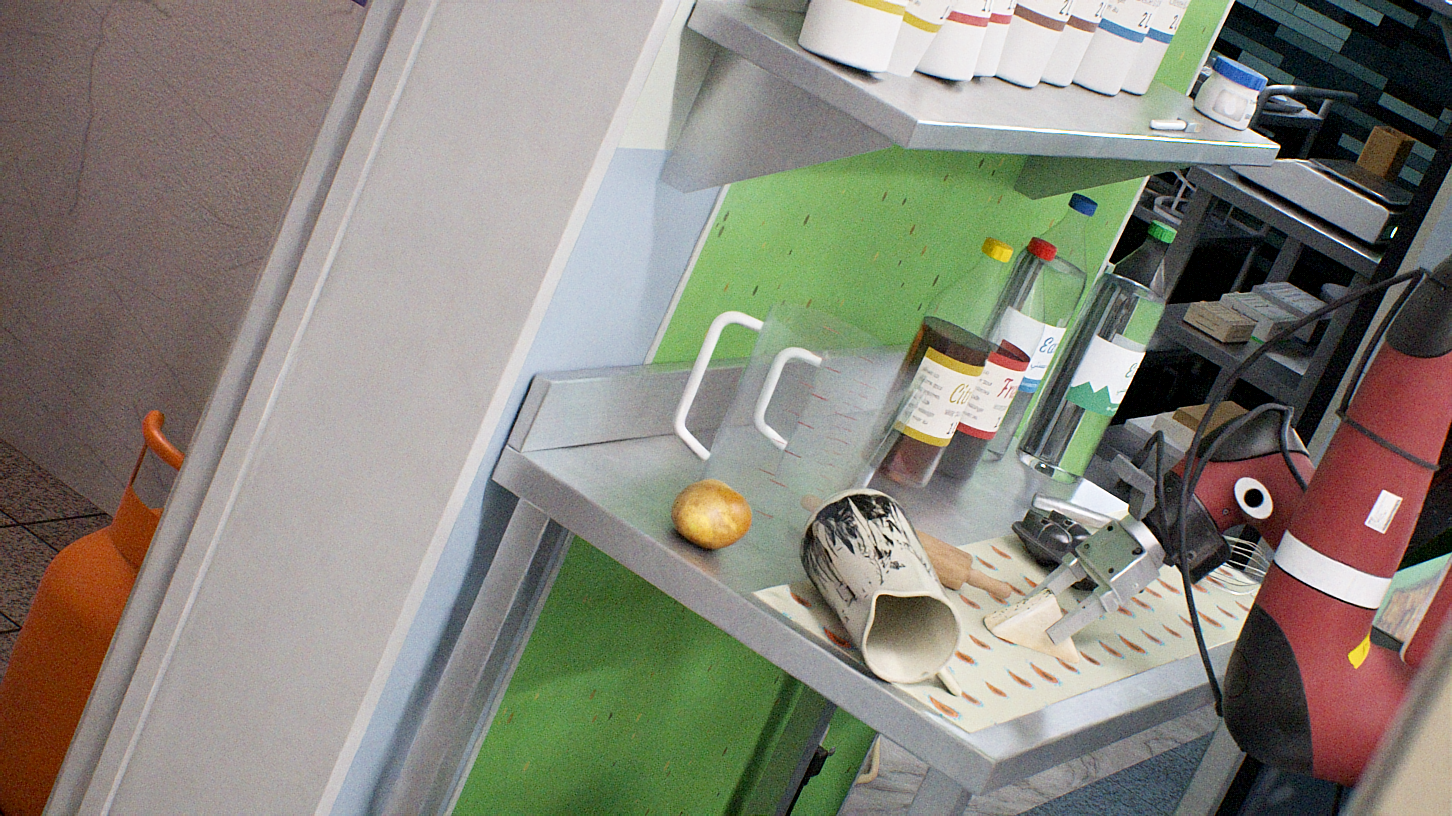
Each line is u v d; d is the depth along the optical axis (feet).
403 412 9.970
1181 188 26.524
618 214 9.875
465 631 10.195
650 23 9.457
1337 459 9.240
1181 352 27.126
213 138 15.264
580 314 10.002
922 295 12.300
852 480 10.250
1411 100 26.831
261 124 15.120
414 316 9.930
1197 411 24.083
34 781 11.789
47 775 11.766
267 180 15.120
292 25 15.000
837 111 9.636
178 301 15.422
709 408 10.978
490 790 11.268
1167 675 10.711
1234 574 12.283
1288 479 10.258
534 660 11.022
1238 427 10.259
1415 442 9.127
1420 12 26.752
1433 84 26.731
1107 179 12.291
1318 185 22.444
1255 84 12.017
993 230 12.576
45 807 10.806
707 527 9.769
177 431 15.468
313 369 10.132
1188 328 22.824
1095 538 10.426
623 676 11.747
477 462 9.929
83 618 11.642
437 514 9.928
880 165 11.342
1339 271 27.218
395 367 9.976
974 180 12.148
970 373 11.349
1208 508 10.275
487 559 10.330
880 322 12.084
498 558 10.118
